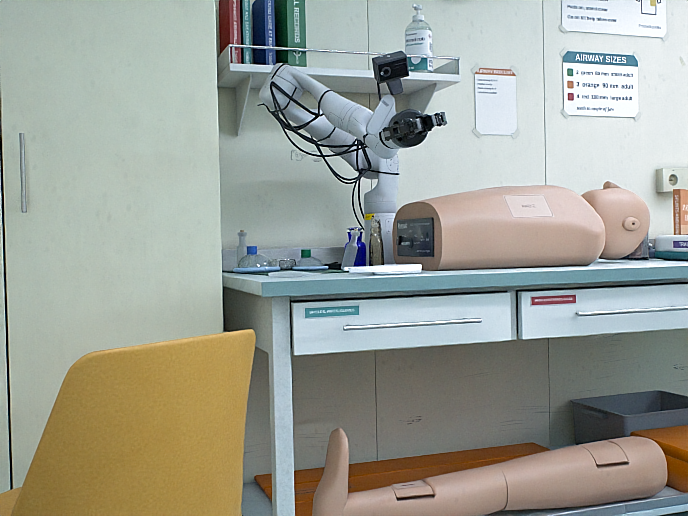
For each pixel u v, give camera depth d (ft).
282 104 6.365
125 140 5.714
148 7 5.753
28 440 5.532
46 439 3.693
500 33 8.517
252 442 7.712
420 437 8.279
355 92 7.972
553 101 8.737
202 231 5.898
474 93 8.428
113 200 5.693
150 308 5.785
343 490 5.958
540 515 6.265
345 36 7.961
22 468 5.522
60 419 3.686
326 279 5.523
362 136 6.013
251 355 4.550
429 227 6.475
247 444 7.696
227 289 7.119
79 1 5.602
